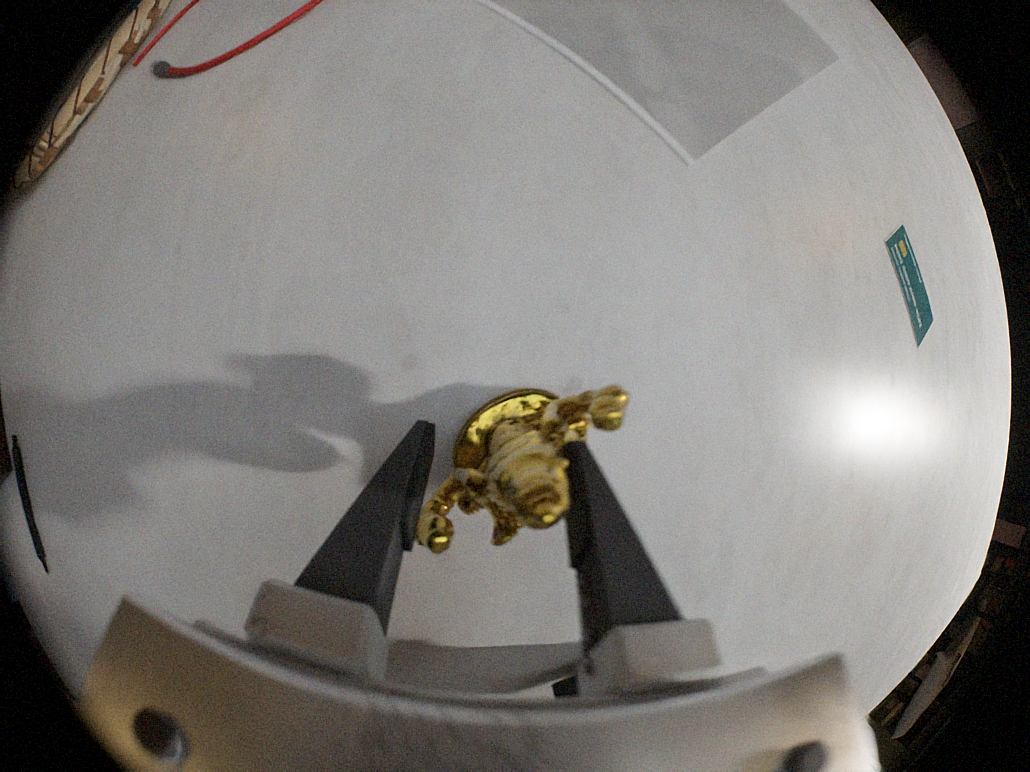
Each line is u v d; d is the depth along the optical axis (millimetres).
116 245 119
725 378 150
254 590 135
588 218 142
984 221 194
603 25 138
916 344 165
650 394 147
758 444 153
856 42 159
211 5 109
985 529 218
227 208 127
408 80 132
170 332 127
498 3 133
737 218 148
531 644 147
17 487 106
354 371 137
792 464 155
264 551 136
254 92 124
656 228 144
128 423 126
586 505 79
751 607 158
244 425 133
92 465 122
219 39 115
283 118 127
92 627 120
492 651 146
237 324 131
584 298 143
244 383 132
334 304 135
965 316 179
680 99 143
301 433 136
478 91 135
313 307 134
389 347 138
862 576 169
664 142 143
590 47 138
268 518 135
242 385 132
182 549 131
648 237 144
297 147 129
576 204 141
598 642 56
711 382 149
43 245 105
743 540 155
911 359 165
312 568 53
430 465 94
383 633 56
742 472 152
